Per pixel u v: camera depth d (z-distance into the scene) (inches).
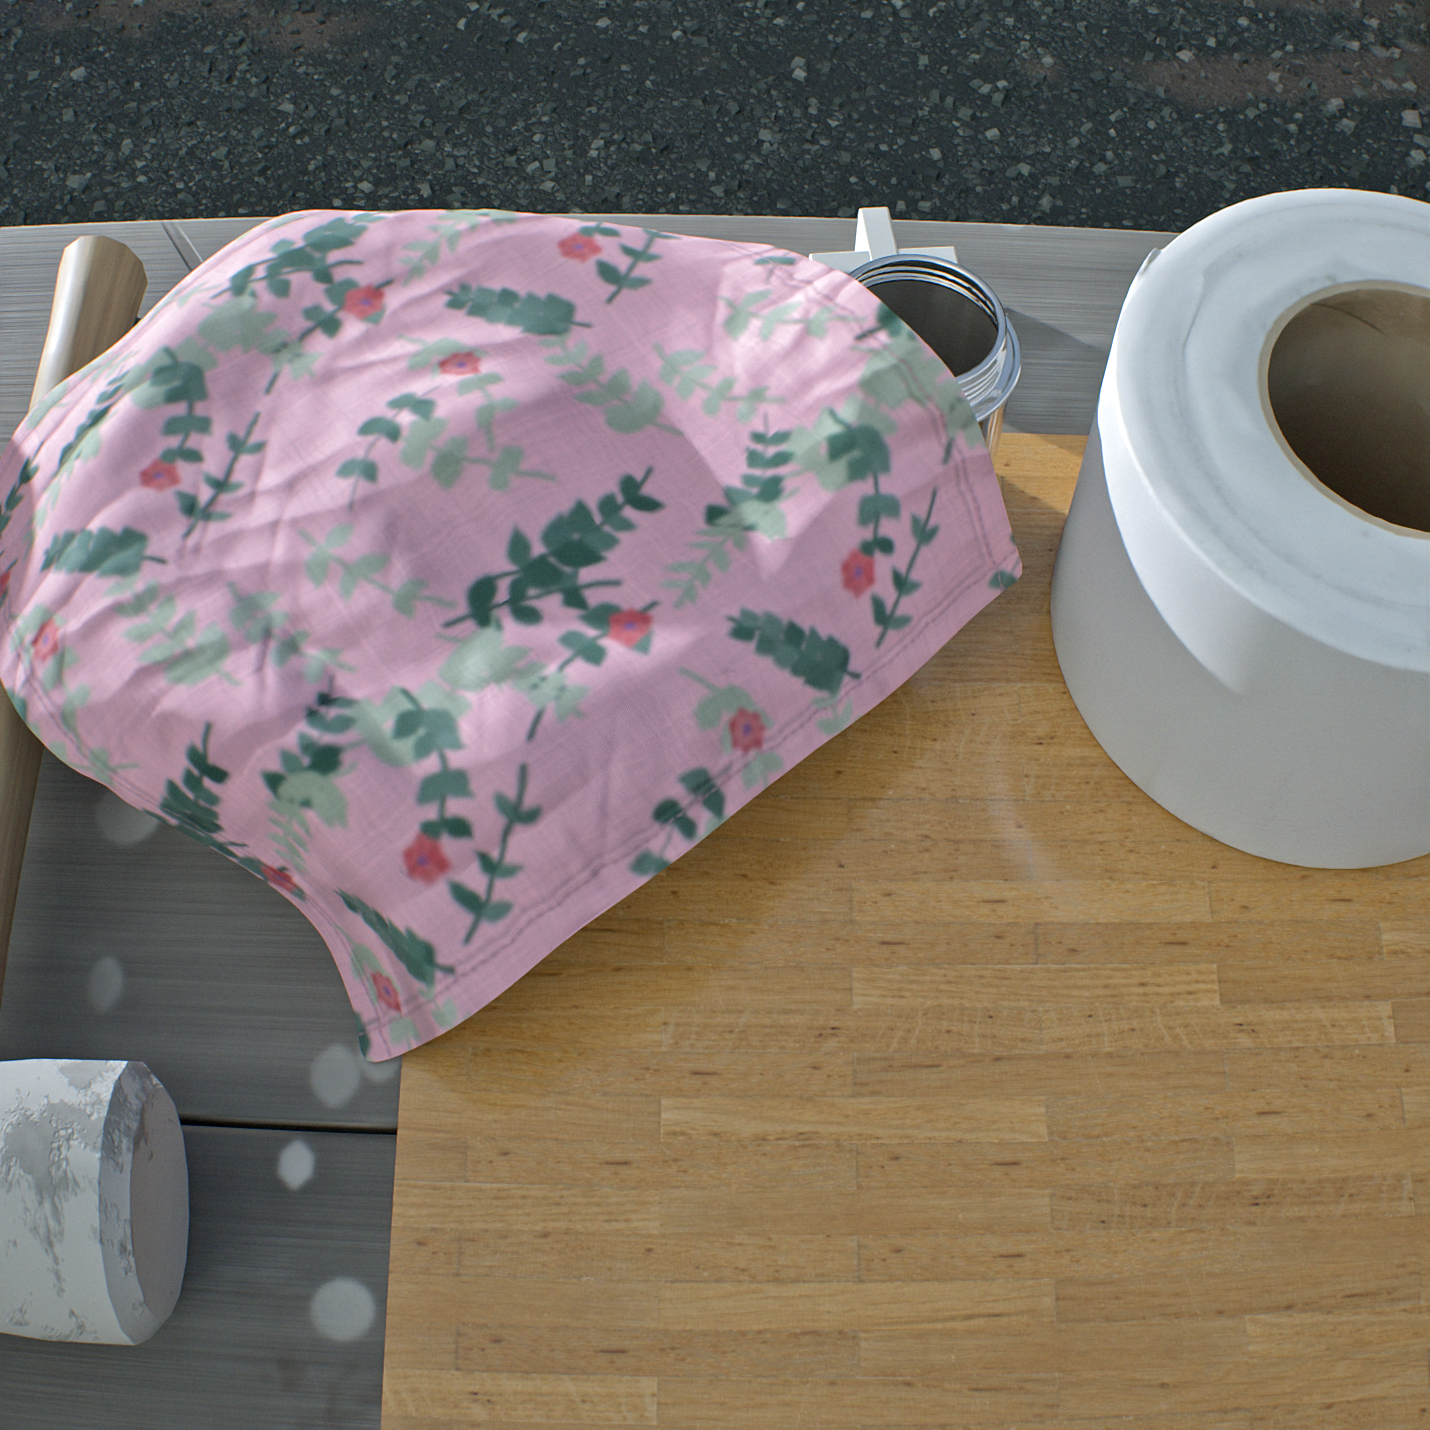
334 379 20.27
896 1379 17.84
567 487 19.42
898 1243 18.53
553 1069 19.33
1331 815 19.55
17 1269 15.89
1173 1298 18.27
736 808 18.77
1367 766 18.62
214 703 18.20
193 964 19.83
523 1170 18.80
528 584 19.00
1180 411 18.36
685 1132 19.05
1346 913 20.37
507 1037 19.49
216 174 72.62
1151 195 73.17
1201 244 19.50
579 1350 17.92
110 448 19.76
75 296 22.59
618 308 20.79
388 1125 19.10
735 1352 17.95
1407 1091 19.36
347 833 17.93
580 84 75.33
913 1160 18.95
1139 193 73.19
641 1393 17.72
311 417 20.00
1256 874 20.58
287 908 20.18
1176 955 20.10
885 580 19.70
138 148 73.37
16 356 23.82
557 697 18.27
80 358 22.11
